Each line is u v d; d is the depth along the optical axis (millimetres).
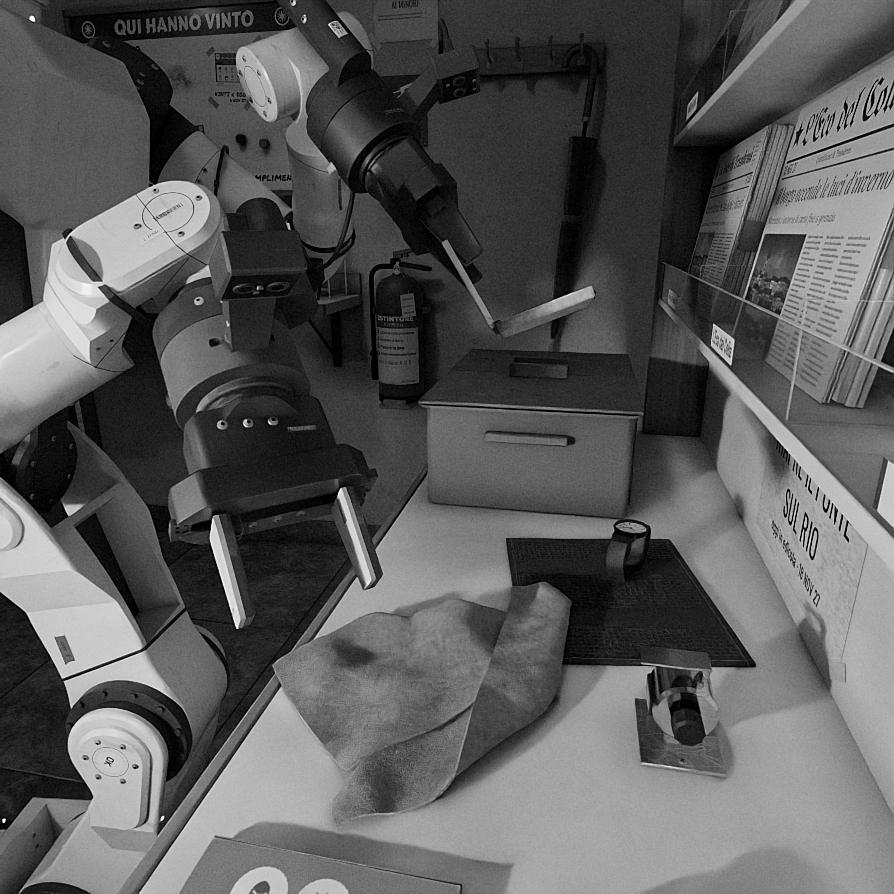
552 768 481
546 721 527
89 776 730
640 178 1940
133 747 714
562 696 555
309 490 396
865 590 504
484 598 703
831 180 528
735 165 912
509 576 748
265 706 546
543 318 589
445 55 609
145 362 2474
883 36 478
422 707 526
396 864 408
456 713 518
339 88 588
